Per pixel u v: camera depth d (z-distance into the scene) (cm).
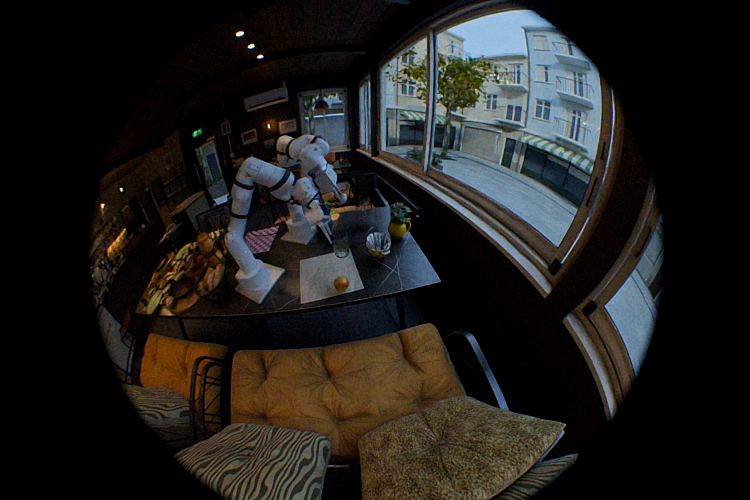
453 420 32.6
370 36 86.1
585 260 27.9
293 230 89.4
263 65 92.3
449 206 99.9
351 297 62.9
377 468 18.6
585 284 27.8
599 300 22.5
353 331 123.3
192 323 103.8
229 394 49.5
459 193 106.4
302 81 199.4
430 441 26.5
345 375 61.1
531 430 11.8
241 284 61.3
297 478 11.8
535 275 51.6
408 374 61.9
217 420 30.6
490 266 79.8
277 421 40.2
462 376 90.9
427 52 62.9
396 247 85.6
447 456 17.2
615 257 14.6
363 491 11.0
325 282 68.3
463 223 95.3
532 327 53.2
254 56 68.4
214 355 56.8
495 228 77.0
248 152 256.0
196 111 115.2
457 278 111.7
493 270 77.9
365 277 70.6
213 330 105.9
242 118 201.4
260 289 61.9
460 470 11.2
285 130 259.2
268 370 60.0
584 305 29.6
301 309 58.4
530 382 47.4
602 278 21.7
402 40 71.0
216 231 88.7
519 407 48.7
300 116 254.9
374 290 65.5
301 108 244.3
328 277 70.4
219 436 15.7
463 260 102.2
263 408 43.3
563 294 38.0
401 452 23.9
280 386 53.3
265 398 46.8
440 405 42.7
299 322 126.8
